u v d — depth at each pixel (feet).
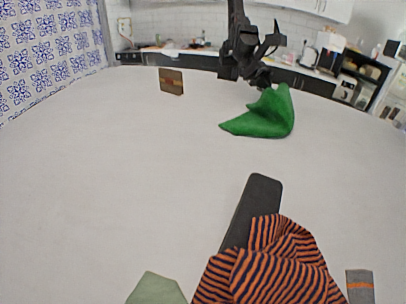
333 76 4.333
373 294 0.369
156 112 1.479
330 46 3.684
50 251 0.505
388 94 3.365
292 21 4.525
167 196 0.830
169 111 1.499
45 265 0.449
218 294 0.454
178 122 1.362
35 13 1.197
